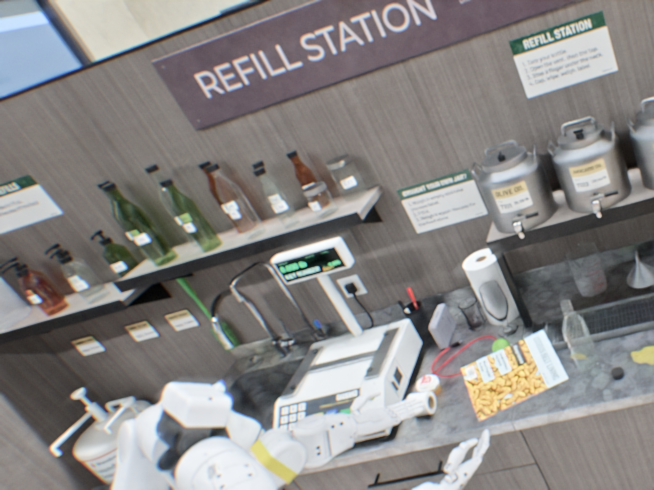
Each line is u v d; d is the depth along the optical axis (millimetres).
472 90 1710
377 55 1646
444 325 1888
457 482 1154
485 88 1706
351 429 1294
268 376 2165
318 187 1698
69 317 1907
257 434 1644
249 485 849
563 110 1734
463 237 1970
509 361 1657
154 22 5936
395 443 1563
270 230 1812
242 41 1635
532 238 1652
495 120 1755
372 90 1717
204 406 945
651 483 1646
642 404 1487
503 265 1719
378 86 1710
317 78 1684
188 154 1837
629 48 1637
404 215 1931
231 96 1718
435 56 1662
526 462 1613
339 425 1283
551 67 1667
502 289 1840
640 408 1494
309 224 1739
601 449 1578
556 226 1630
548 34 1621
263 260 2038
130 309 2165
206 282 2093
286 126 1781
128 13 5862
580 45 1634
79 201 1933
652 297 1736
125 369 2324
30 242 2022
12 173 1886
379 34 1616
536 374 1601
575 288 1946
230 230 1957
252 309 2055
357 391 1627
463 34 1611
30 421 2137
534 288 2029
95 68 1703
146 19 5923
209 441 948
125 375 2341
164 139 1812
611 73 1674
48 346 2263
